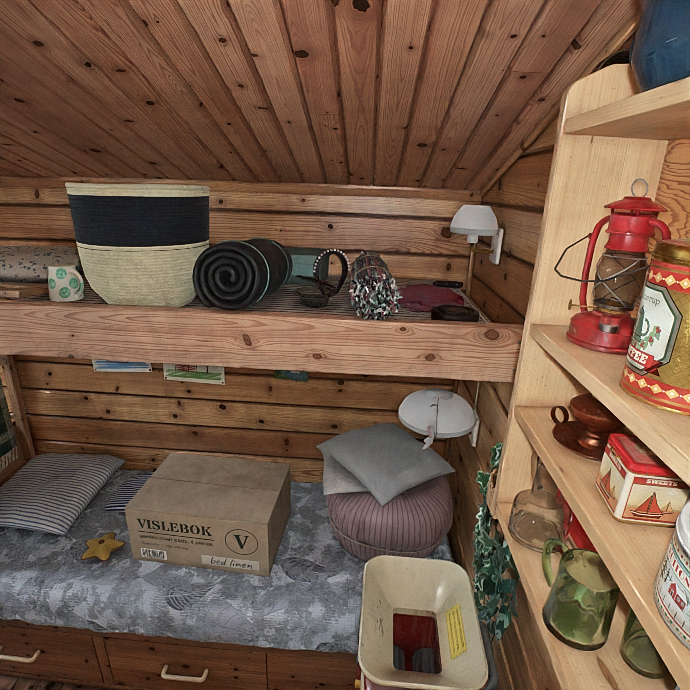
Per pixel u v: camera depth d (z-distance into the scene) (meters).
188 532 1.578
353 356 1.153
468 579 1.070
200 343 1.164
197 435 2.132
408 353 1.143
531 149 1.185
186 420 2.108
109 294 1.172
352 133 1.238
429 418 1.487
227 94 1.055
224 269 1.125
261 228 1.792
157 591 1.513
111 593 1.498
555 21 0.734
